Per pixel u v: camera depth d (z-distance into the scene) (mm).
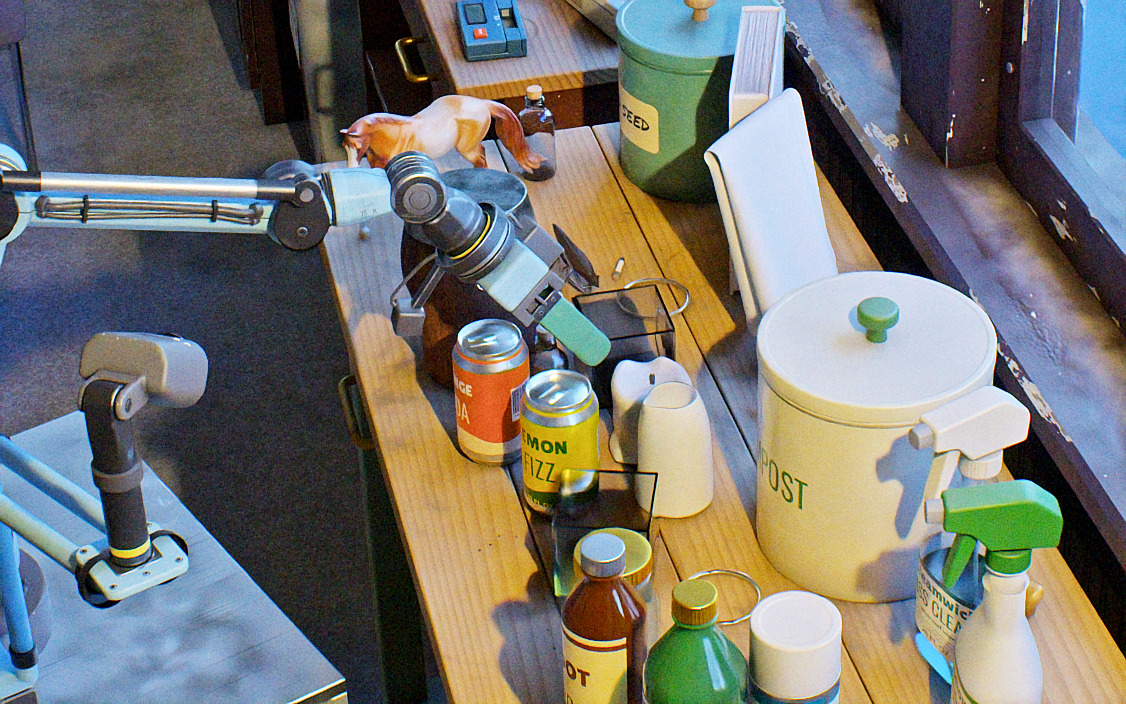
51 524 2335
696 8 2574
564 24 2962
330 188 2064
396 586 2892
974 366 1984
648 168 2606
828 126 2803
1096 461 2056
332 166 2697
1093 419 2107
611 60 2879
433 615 2047
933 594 1920
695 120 2554
